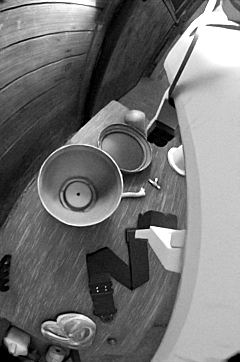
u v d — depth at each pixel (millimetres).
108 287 240
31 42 179
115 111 498
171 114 91
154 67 1925
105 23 321
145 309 243
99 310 204
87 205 309
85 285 234
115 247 302
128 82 1224
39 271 208
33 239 236
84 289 229
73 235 278
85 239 285
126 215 348
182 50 55
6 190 513
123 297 247
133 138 467
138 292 265
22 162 567
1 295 121
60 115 680
